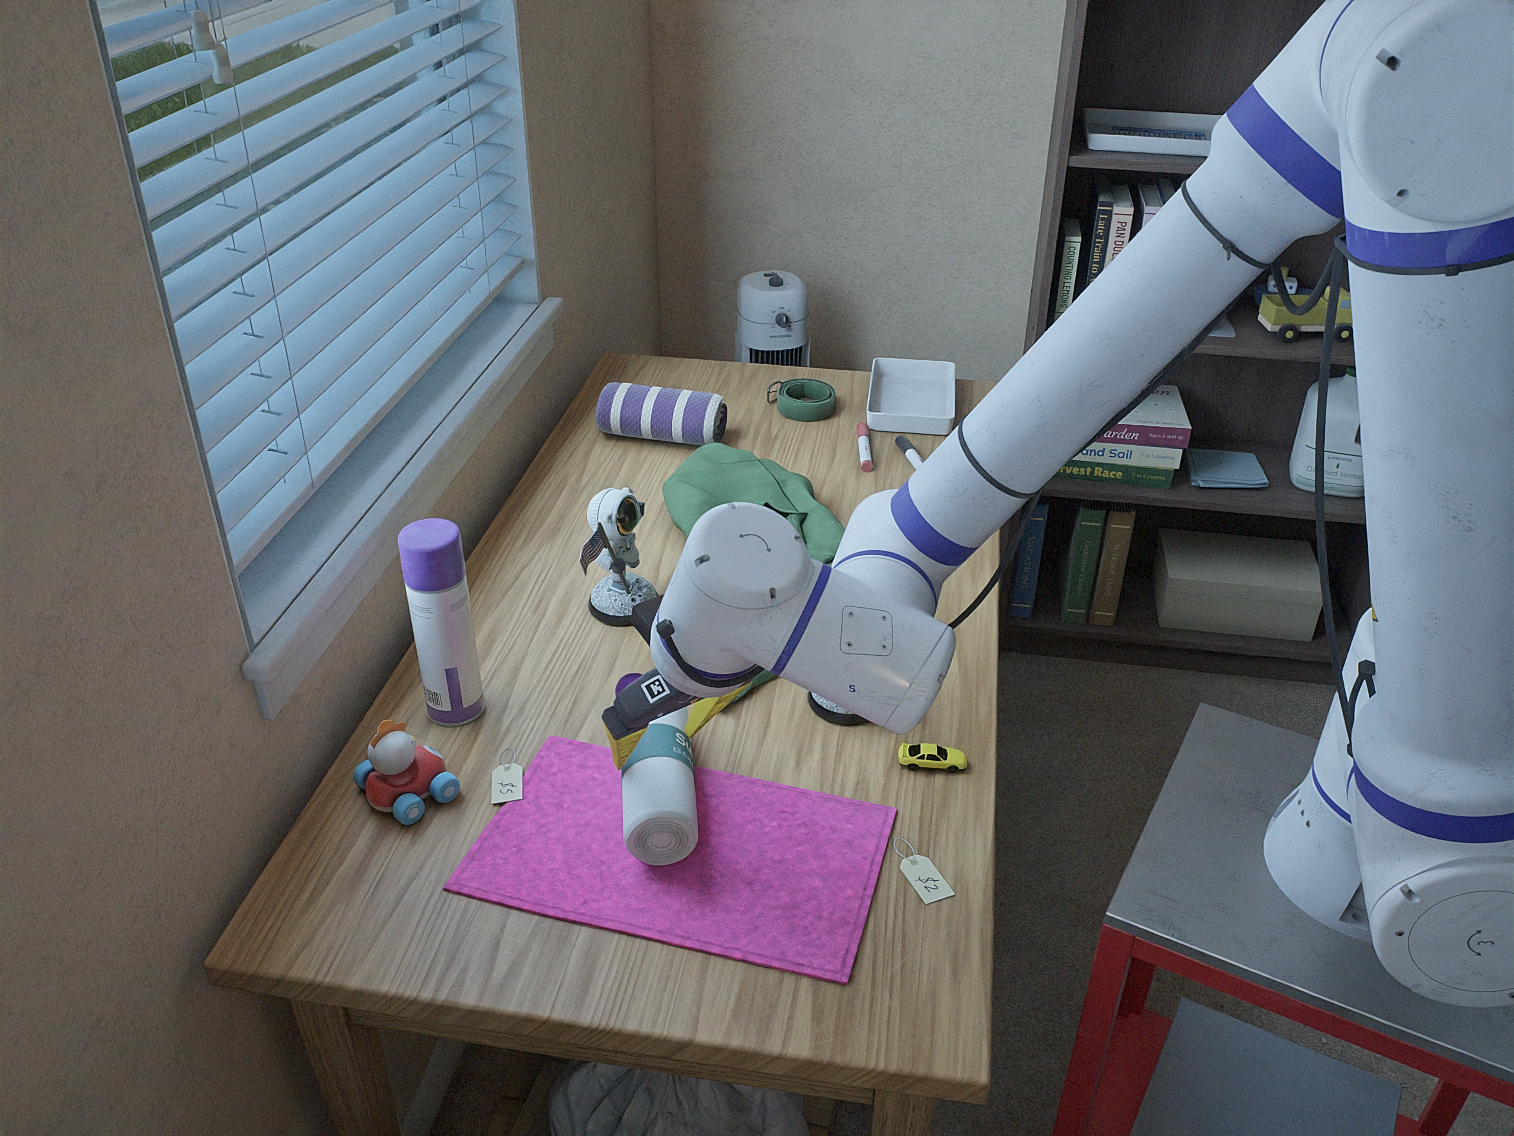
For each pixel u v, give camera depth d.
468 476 1.775
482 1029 1.218
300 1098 1.431
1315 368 2.624
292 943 1.162
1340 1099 1.519
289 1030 1.391
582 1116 1.589
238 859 1.251
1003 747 2.547
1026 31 2.395
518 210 1.925
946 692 1.480
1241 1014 2.007
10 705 0.909
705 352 2.869
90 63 0.923
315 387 1.367
